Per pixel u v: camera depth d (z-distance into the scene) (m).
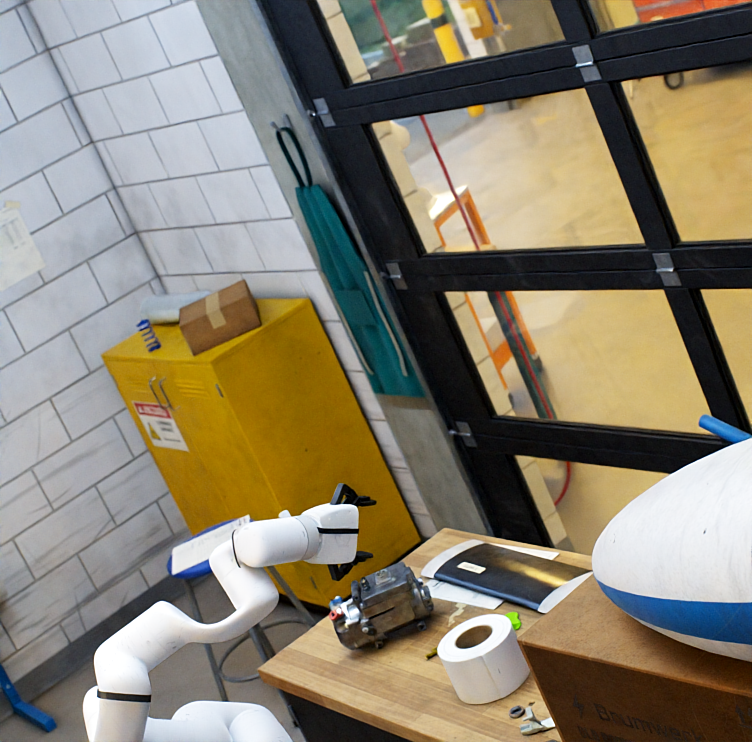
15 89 6.200
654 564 2.305
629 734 2.603
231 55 5.233
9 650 6.256
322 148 4.987
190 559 5.211
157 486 6.586
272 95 5.165
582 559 3.478
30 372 6.271
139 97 5.880
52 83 6.282
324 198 5.163
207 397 5.587
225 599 6.415
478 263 4.662
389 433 5.726
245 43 5.129
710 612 2.186
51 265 6.305
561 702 2.716
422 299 4.997
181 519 6.651
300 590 5.845
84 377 6.401
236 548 2.656
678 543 2.253
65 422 6.358
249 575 2.654
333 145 4.935
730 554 2.134
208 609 6.395
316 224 5.289
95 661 2.689
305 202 5.268
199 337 5.548
